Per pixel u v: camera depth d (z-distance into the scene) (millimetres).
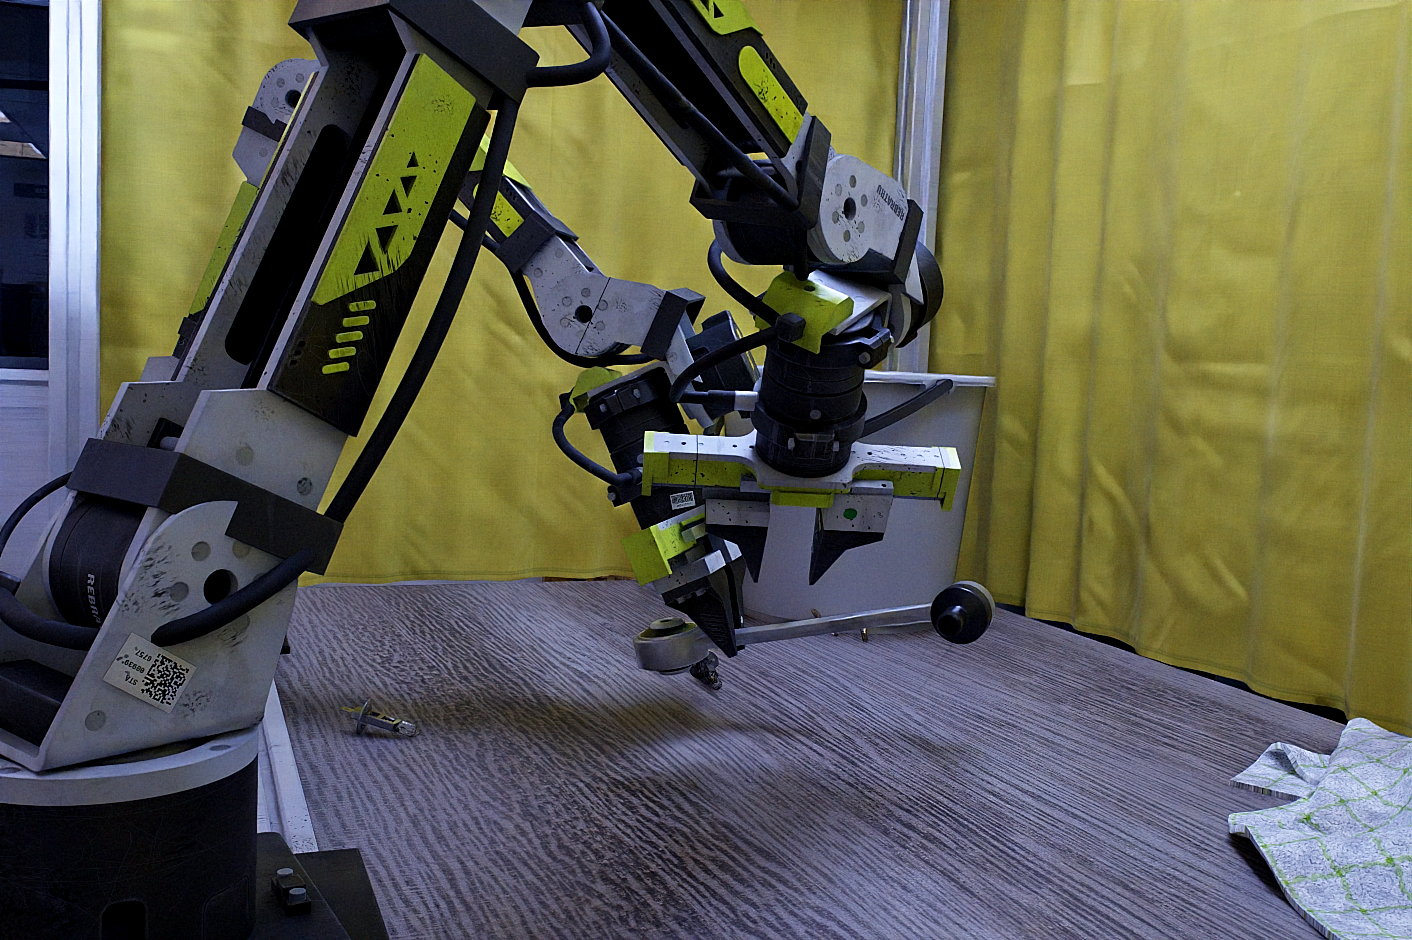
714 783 773
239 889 426
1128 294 1233
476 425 1392
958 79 1499
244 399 424
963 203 1498
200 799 405
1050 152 1350
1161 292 1180
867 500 767
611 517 1471
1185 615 1139
